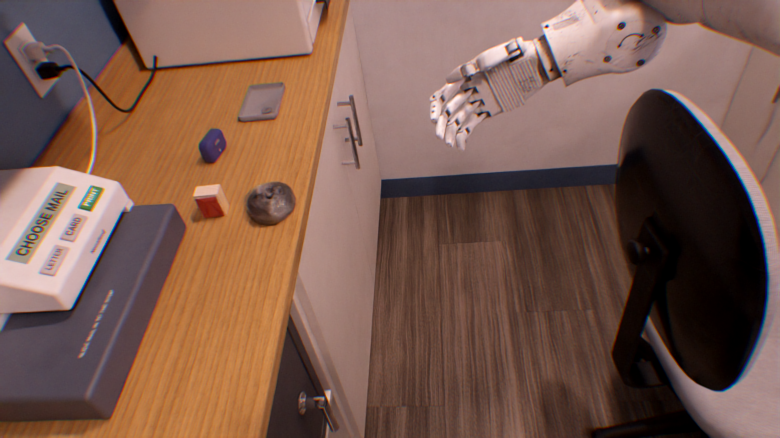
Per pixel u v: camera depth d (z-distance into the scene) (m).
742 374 0.768
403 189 2.198
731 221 0.661
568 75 0.622
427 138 2.015
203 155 1.020
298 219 0.907
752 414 1.017
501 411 1.569
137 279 0.775
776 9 0.381
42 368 0.688
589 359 1.648
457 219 2.109
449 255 1.990
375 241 1.898
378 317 1.840
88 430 0.688
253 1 1.183
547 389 1.599
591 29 0.589
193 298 0.817
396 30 1.714
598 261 1.895
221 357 0.740
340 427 1.338
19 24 0.974
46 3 1.044
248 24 1.221
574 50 0.601
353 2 1.653
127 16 1.216
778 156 1.613
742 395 1.042
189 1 1.187
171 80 1.278
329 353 1.124
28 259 0.721
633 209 0.947
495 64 0.606
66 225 0.773
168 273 0.852
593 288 1.821
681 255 0.795
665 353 1.139
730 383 0.790
